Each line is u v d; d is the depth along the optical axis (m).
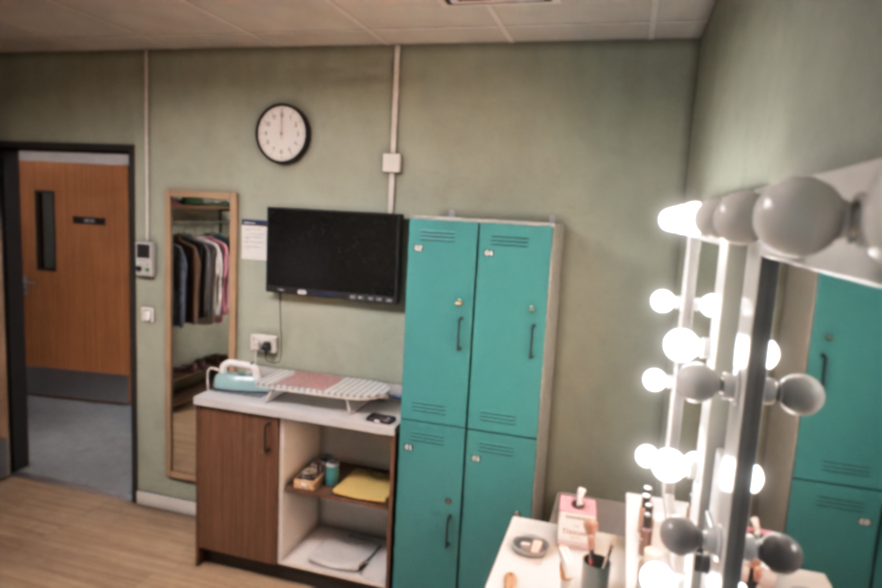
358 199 3.153
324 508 3.381
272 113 3.200
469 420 2.639
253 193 3.316
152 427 3.671
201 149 3.374
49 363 5.547
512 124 2.899
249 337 3.419
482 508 2.666
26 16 2.868
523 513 2.617
